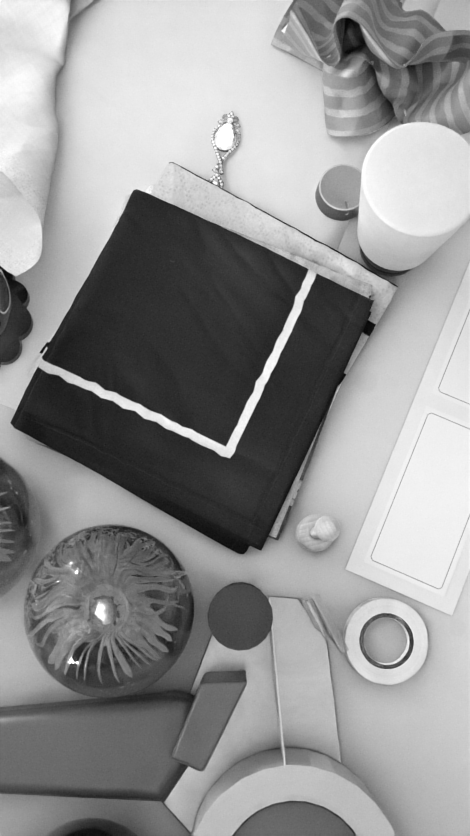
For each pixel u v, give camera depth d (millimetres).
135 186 600
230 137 602
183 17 622
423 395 575
